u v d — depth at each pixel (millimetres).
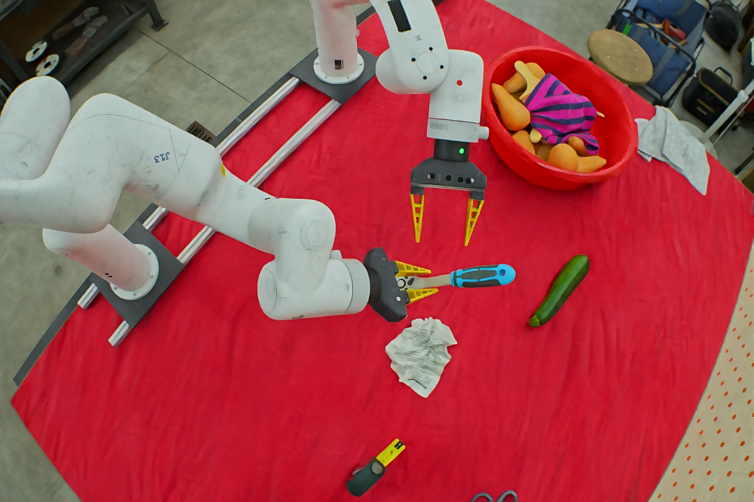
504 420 838
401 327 906
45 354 890
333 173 1024
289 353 892
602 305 909
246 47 2347
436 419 844
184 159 433
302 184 1016
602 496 771
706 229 966
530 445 819
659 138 1016
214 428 843
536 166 874
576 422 829
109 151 377
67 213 360
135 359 889
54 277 1912
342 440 834
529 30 1187
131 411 851
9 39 2115
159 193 436
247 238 601
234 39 2376
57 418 840
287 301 538
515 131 964
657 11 2118
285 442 834
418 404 855
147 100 2247
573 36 2374
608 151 997
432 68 529
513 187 1006
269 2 2485
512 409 845
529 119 931
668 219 976
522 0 2482
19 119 374
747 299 851
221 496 796
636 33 1751
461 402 854
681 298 907
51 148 410
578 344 883
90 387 867
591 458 801
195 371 881
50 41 2246
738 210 984
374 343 897
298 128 1068
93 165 363
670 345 872
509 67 1008
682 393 833
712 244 951
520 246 958
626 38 1650
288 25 2399
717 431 687
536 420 835
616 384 850
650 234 963
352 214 989
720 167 1031
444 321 908
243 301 929
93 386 868
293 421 848
